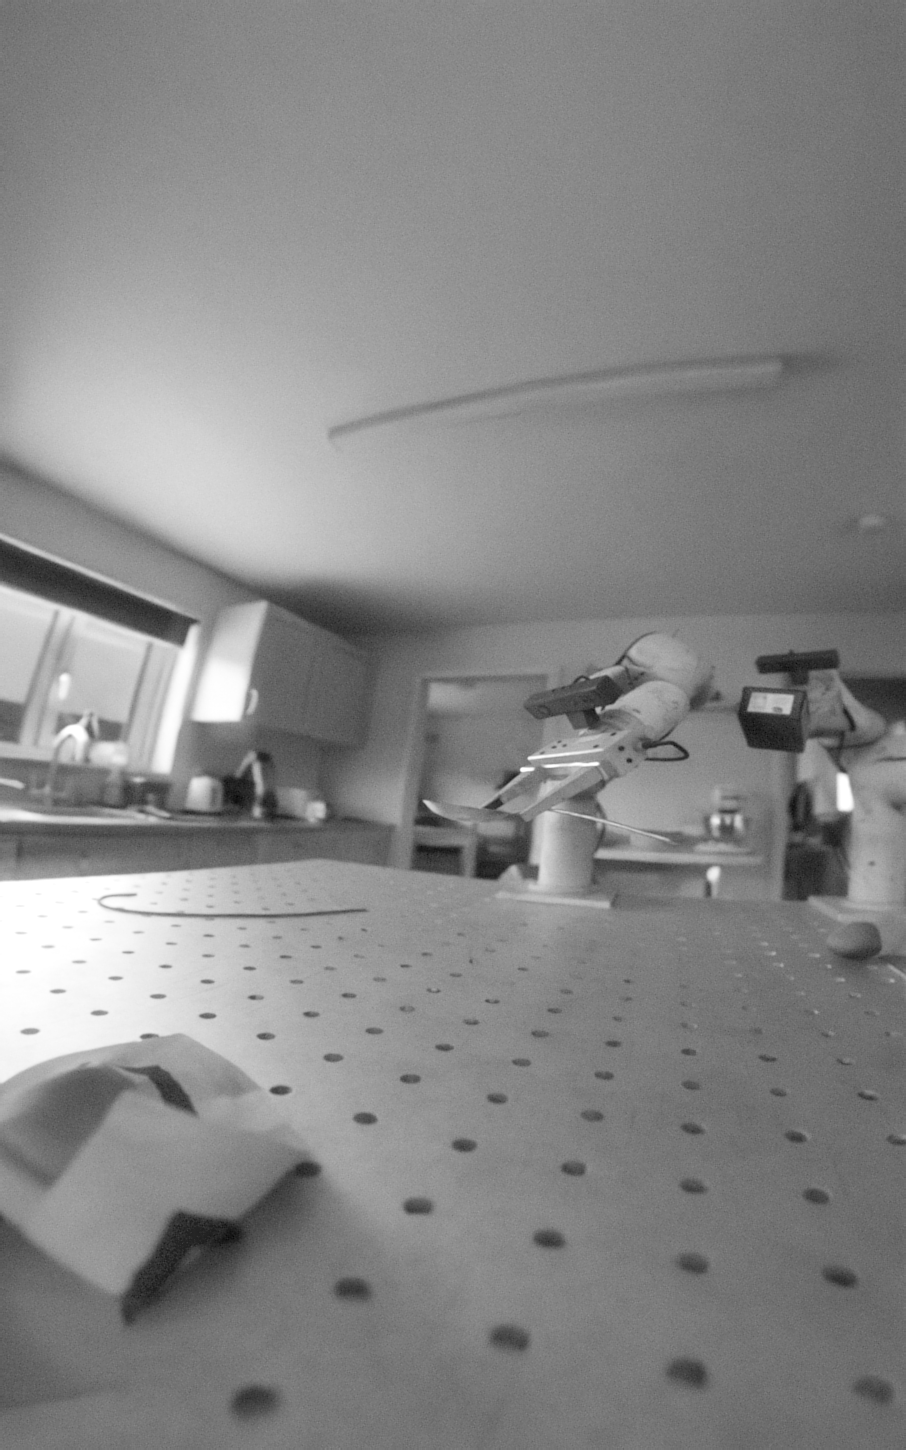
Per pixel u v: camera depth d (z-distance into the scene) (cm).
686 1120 20.8
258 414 128.1
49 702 183.0
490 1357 7.1
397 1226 12.9
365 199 61.8
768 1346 6.7
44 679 179.7
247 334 96.7
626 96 39.3
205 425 131.8
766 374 95.8
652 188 56.5
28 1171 9.4
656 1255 11.3
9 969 30.4
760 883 223.4
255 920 58.1
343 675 296.0
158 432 133.5
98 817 173.6
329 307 89.7
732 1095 23.1
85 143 41.9
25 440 129.7
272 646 242.0
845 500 147.3
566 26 28.4
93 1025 25.3
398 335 99.0
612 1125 20.7
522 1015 36.1
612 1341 7.6
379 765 308.4
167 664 236.8
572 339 97.8
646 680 75.2
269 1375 5.8
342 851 251.3
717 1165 16.7
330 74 36.3
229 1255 10.2
